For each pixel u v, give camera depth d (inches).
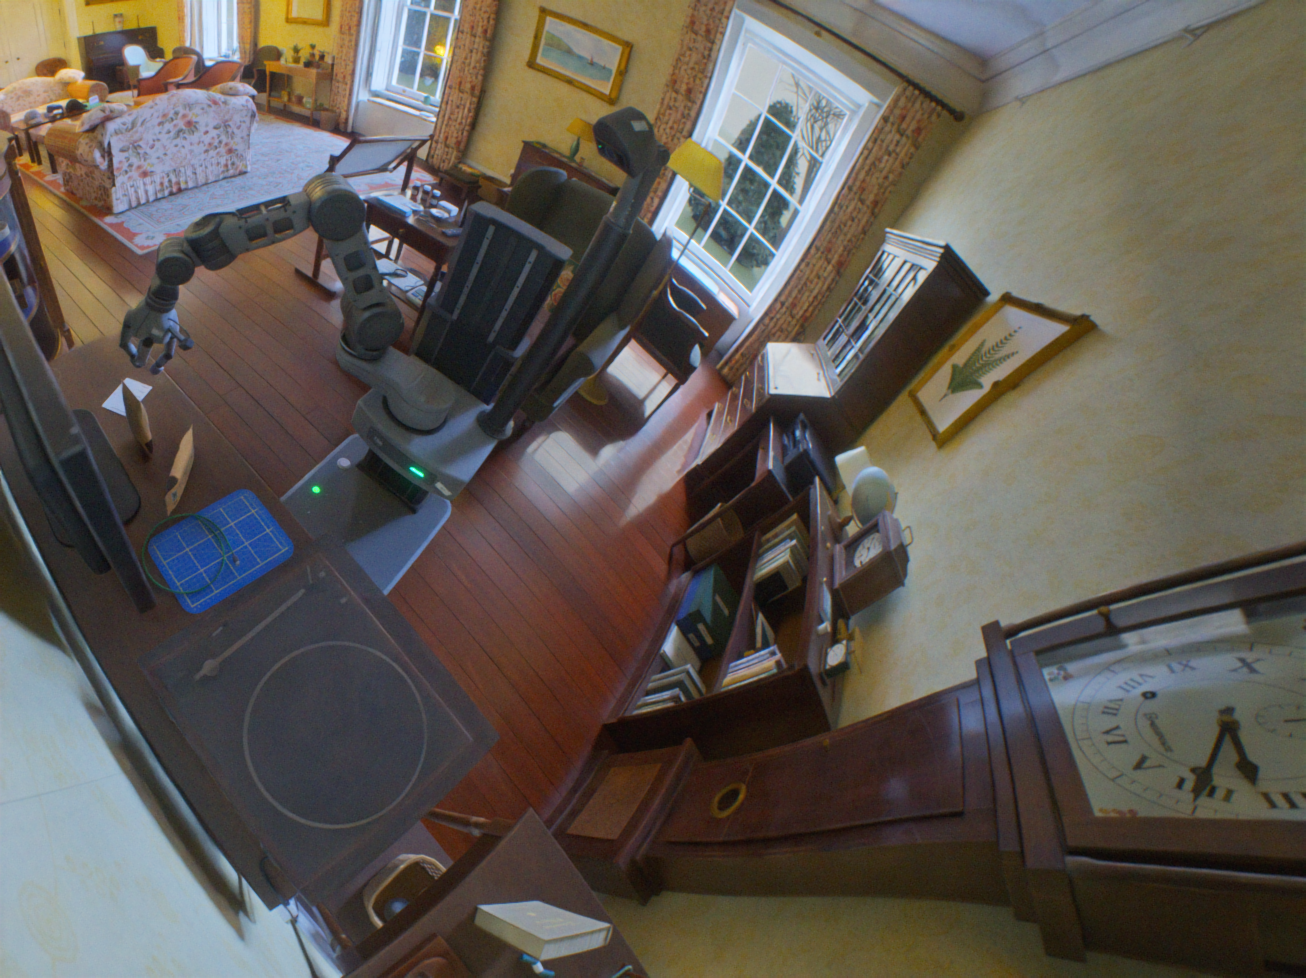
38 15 179.47
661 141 65.23
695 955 11.18
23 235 57.54
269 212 24.24
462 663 54.74
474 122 122.42
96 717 24.12
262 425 74.70
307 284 95.89
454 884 22.48
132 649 29.33
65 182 125.51
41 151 162.60
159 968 8.75
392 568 51.38
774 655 24.36
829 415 30.28
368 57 137.09
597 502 66.75
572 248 58.19
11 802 9.28
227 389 78.88
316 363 82.24
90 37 196.76
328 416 75.64
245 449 72.28
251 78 185.25
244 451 72.08
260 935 20.27
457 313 33.47
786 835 9.35
